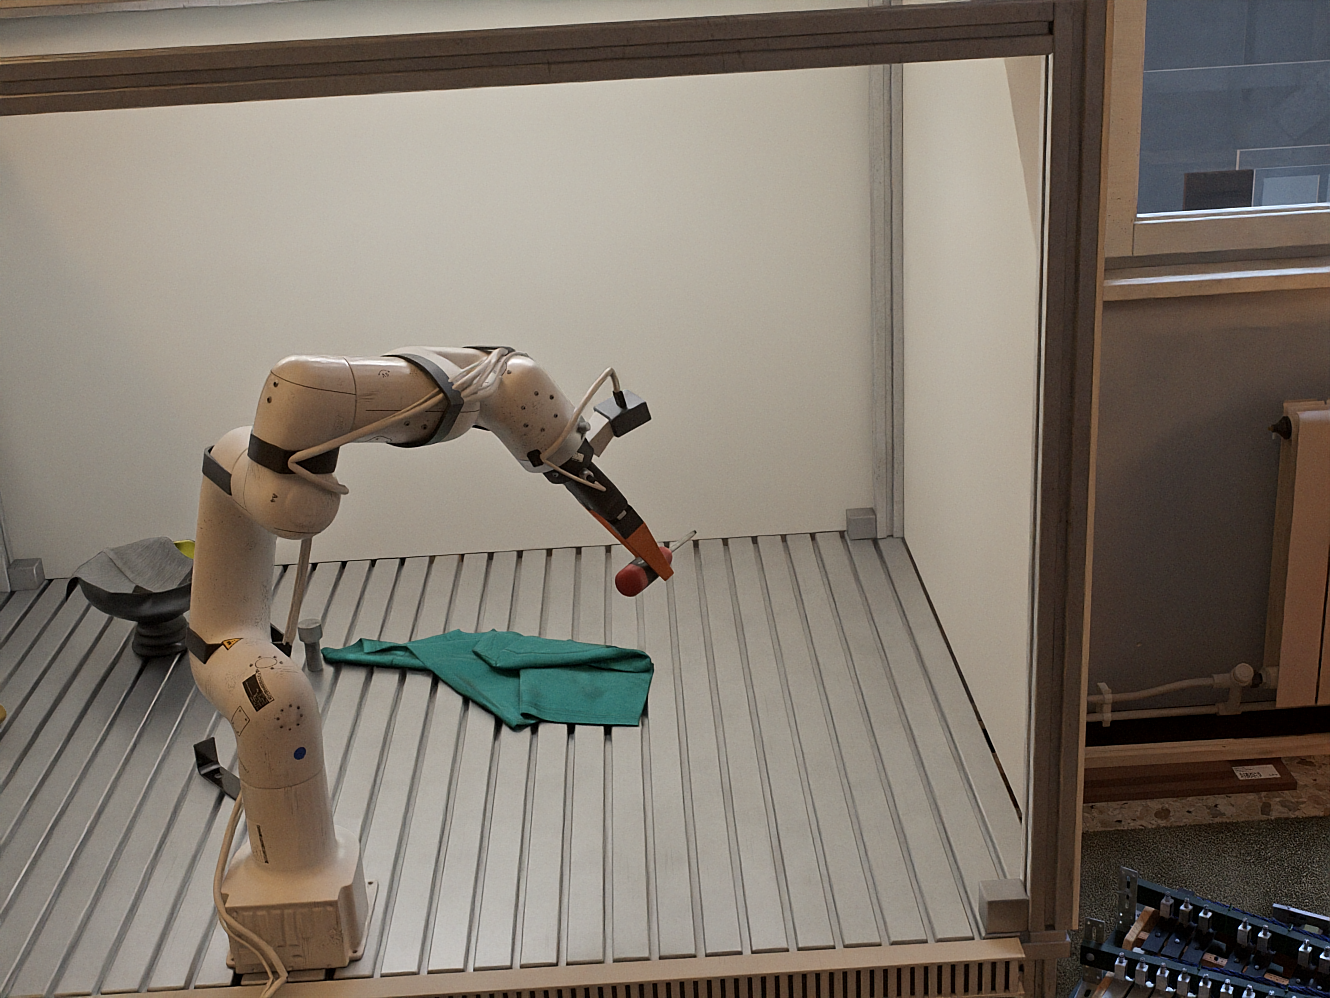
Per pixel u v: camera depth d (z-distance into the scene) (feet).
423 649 7.211
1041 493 4.720
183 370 7.928
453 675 6.995
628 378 8.006
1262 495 10.601
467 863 5.758
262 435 4.912
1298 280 9.999
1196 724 11.115
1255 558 10.752
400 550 8.281
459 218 7.714
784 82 7.541
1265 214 10.072
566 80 4.281
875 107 7.462
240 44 4.320
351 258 7.764
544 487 8.187
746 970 5.151
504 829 5.946
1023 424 5.476
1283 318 10.198
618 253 7.792
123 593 7.105
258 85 4.263
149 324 7.846
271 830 5.218
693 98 7.554
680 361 7.984
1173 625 10.896
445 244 7.754
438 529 8.248
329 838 5.333
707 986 5.161
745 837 5.816
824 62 4.284
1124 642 10.925
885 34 4.293
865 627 7.295
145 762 6.529
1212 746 10.704
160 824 6.099
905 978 5.160
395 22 7.401
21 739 6.756
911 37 4.298
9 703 7.056
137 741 6.749
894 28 4.260
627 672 7.002
